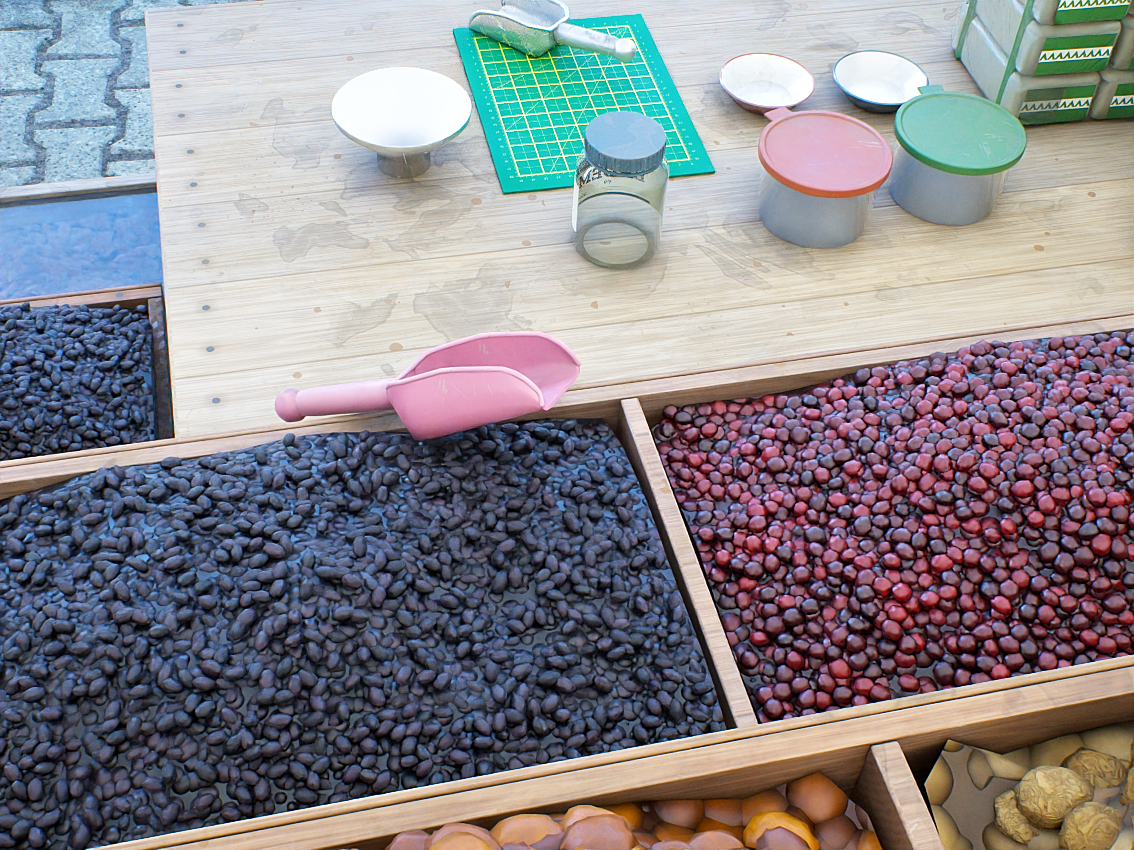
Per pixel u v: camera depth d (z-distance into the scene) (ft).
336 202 4.628
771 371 3.547
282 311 4.269
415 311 4.298
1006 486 3.078
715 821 2.141
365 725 2.653
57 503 3.103
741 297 4.414
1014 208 4.785
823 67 5.303
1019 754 2.289
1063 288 4.519
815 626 3.012
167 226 4.506
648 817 2.107
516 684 2.789
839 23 5.515
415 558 2.947
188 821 2.558
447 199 4.667
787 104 5.101
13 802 2.602
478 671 2.790
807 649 2.986
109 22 9.642
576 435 3.410
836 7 5.594
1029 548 3.011
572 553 3.038
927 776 2.302
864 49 5.400
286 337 4.195
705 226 4.639
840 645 2.969
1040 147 5.028
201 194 4.622
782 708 2.925
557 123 4.965
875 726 2.189
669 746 2.144
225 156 4.763
